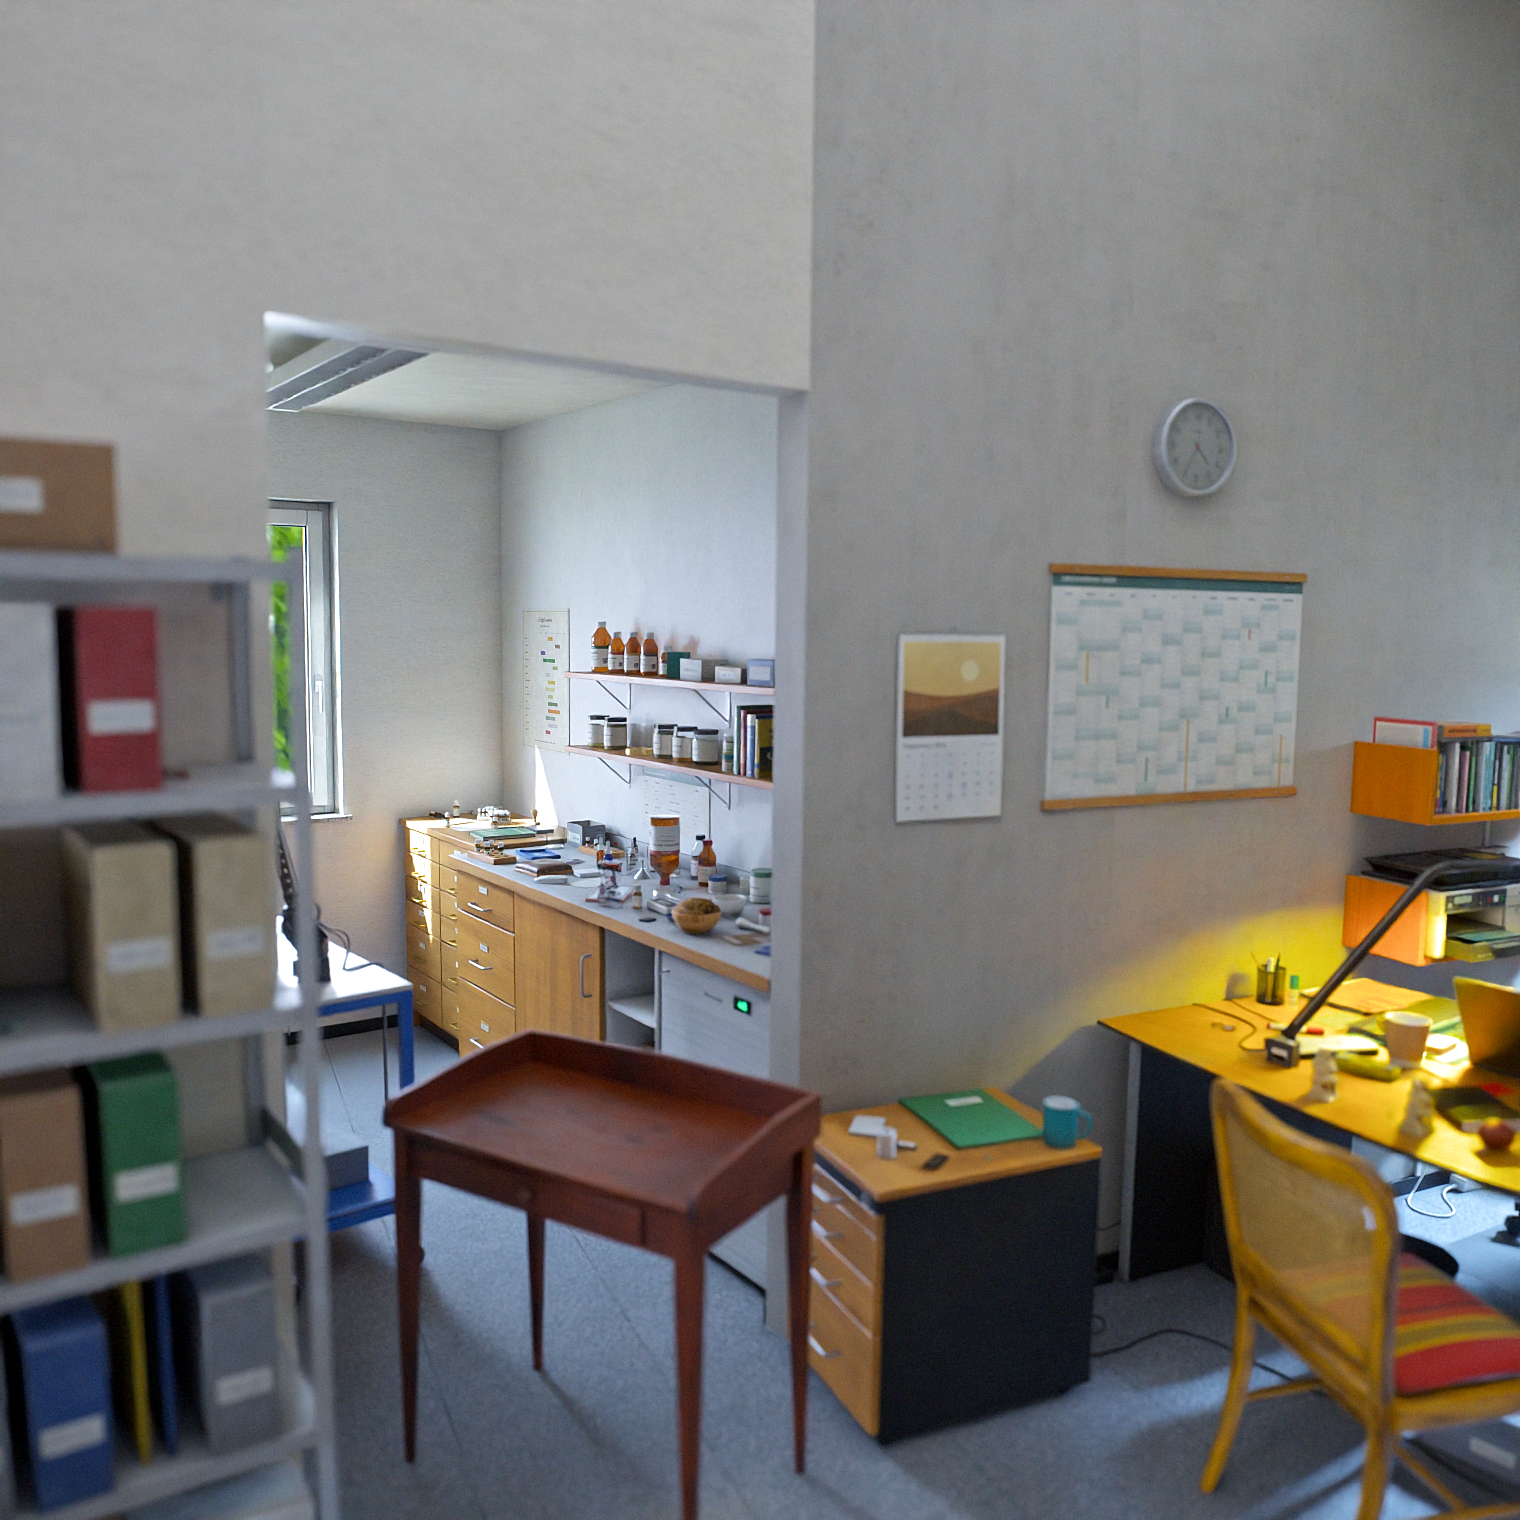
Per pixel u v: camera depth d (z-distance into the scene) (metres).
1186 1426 2.843
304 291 2.253
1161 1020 3.410
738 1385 2.995
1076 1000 3.415
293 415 5.139
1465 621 3.891
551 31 2.478
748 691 3.917
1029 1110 3.141
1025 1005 3.348
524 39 2.447
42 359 2.021
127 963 1.860
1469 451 3.828
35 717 1.760
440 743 5.638
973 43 3.012
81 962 1.980
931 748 3.143
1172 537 3.394
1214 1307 3.355
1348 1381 2.264
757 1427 2.835
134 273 2.088
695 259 2.718
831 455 2.967
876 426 3.007
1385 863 3.693
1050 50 3.099
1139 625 3.374
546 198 2.506
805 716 3.006
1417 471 3.745
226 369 2.188
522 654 5.594
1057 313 3.180
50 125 1.994
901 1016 3.196
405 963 5.631
